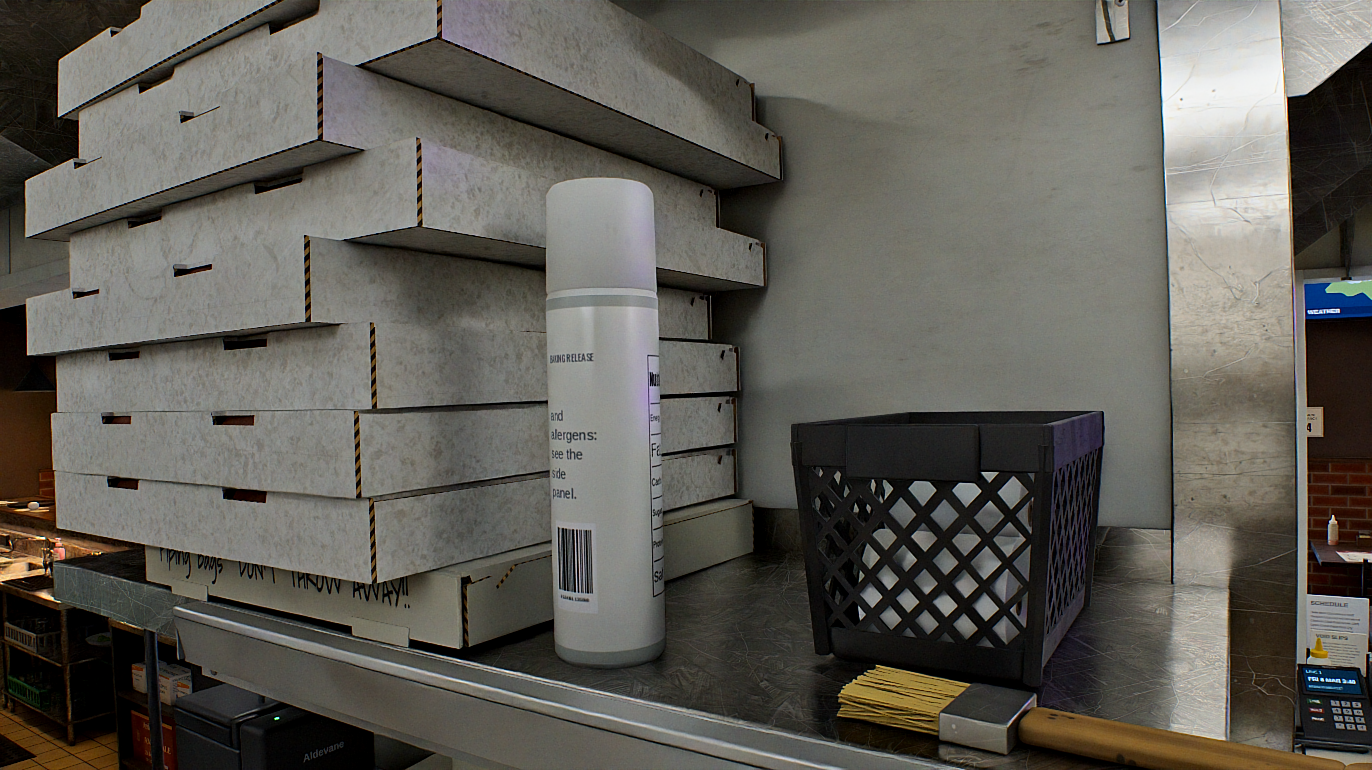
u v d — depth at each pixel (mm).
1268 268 601
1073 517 501
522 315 618
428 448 520
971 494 498
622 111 595
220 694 1011
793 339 823
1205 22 618
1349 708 2079
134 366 633
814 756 361
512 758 459
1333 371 5489
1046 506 413
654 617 494
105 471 653
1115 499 673
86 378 679
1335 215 1874
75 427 683
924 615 457
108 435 649
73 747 4426
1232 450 616
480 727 467
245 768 916
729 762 378
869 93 776
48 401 7159
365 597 550
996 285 720
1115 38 659
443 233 491
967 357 734
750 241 809
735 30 850
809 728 390
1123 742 336
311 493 500
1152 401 657
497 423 568
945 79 739
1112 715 390
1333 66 617
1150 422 658
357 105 485
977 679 447
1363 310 5333
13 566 5450
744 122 750
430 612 518
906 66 757
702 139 688
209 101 571
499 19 493
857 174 785
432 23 454
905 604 462
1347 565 4823
